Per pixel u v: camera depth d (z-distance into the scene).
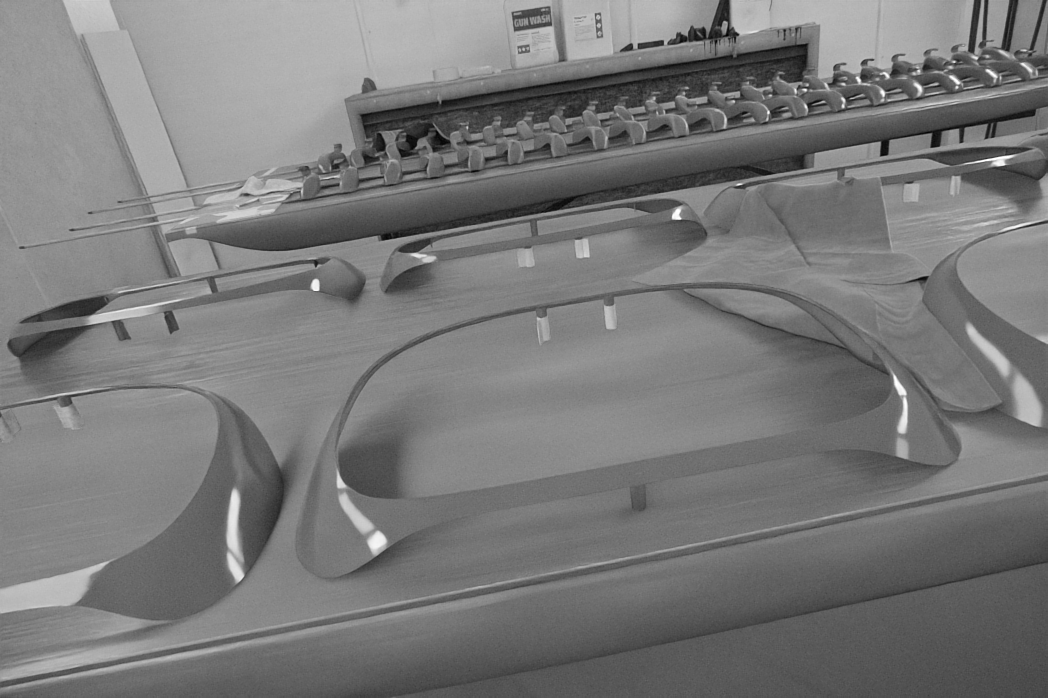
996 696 1.008
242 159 2.905
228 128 2.844
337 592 0.374
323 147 2.927
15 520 0.486
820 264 0.715
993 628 1.113
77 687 0.354
